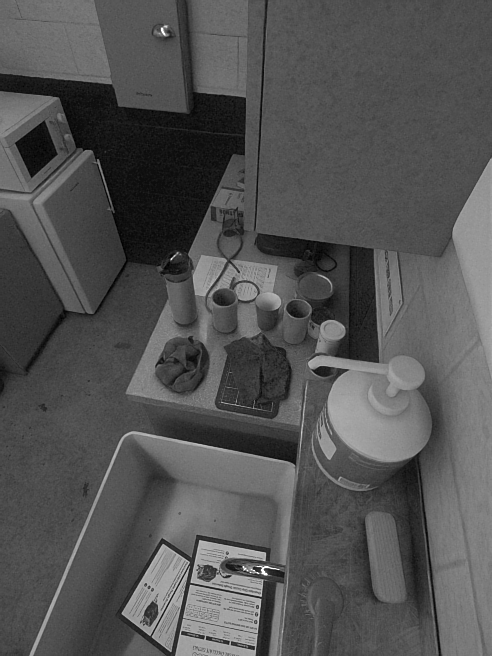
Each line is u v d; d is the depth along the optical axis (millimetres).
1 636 1363
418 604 425
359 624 416
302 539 468
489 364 147
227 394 1007
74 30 1620
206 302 1217
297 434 998
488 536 329
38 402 1969
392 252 791
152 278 2596
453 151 422
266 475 1027
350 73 383
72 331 2280
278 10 355
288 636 408
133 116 1865
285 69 391
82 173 1962
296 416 973
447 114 395
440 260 537
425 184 457
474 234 175
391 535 443
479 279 163
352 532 475
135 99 1703
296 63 385
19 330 1931
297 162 466
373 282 944
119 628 966
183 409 1012
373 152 440
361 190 479
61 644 797
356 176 466
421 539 443
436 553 414
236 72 1627
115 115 1879
